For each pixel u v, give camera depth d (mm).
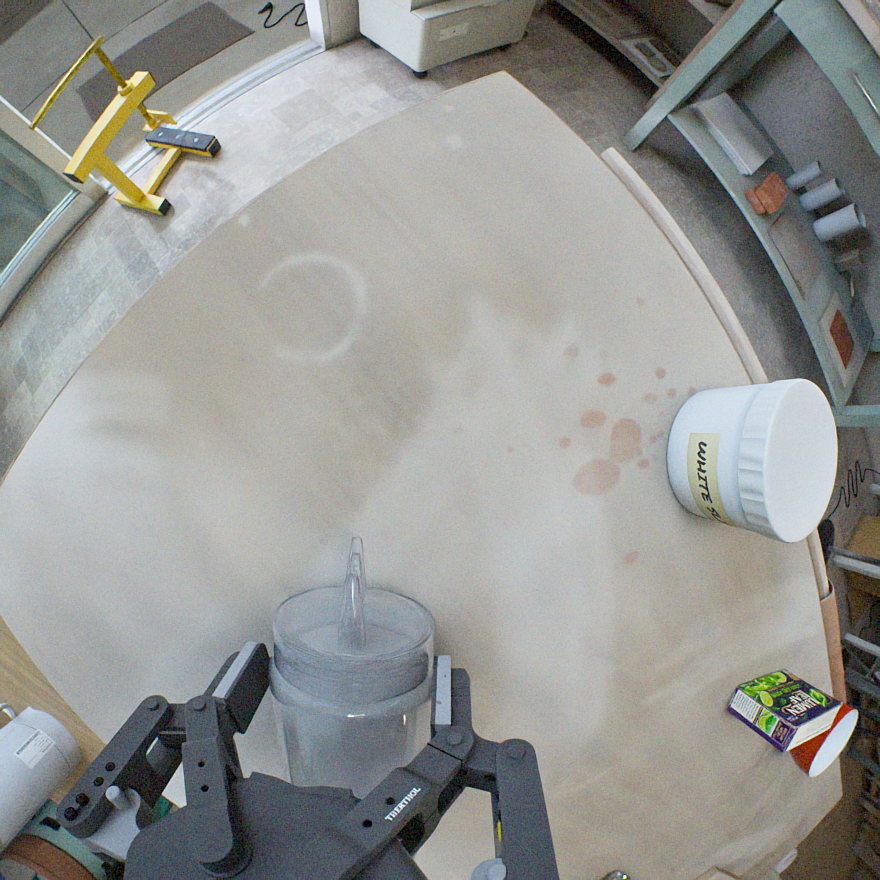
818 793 270
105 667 173
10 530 163
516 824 64
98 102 867
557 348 193
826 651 238
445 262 187
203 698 105
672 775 219
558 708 201
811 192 833
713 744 222
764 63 697
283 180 177
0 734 199
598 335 196
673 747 216
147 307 172
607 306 196
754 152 825
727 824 240
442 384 188
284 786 77
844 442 1250
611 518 199
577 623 200
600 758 208
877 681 839
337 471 185
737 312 1142
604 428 197
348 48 971
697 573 208
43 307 900
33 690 257
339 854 53
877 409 776
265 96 954
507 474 193
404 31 786
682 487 190
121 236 927
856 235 841
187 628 179
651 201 240
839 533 1269
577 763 206
